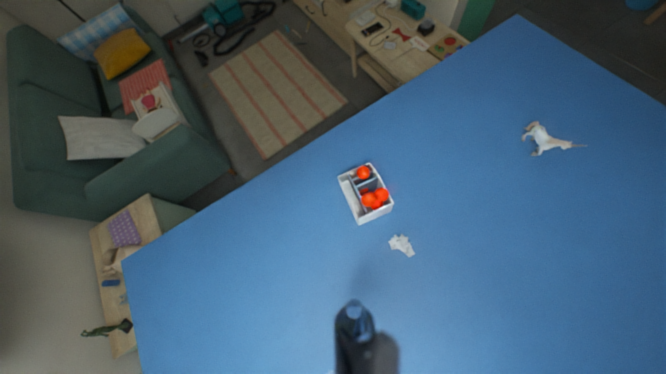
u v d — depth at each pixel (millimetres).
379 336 314
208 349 689
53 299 1038
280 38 2311
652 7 1791
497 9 2022
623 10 1822
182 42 2550
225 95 2160
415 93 884
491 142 772
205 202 1812
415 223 721
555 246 642
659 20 1744
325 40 2218
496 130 783
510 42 896
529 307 604
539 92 806
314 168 841
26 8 1899
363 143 845
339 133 875
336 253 726
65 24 2081
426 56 1392
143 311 758
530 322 594
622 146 704
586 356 555
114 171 1278
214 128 2057
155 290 776
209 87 2243
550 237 651
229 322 706
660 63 1629
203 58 2356
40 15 1965
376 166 806
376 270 692
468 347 596
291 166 858
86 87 1688
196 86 2276
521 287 622
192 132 1351
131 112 1651
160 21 2426
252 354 666
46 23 2017
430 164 778
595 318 576
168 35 2545
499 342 589
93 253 1282
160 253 820
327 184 811
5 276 947
